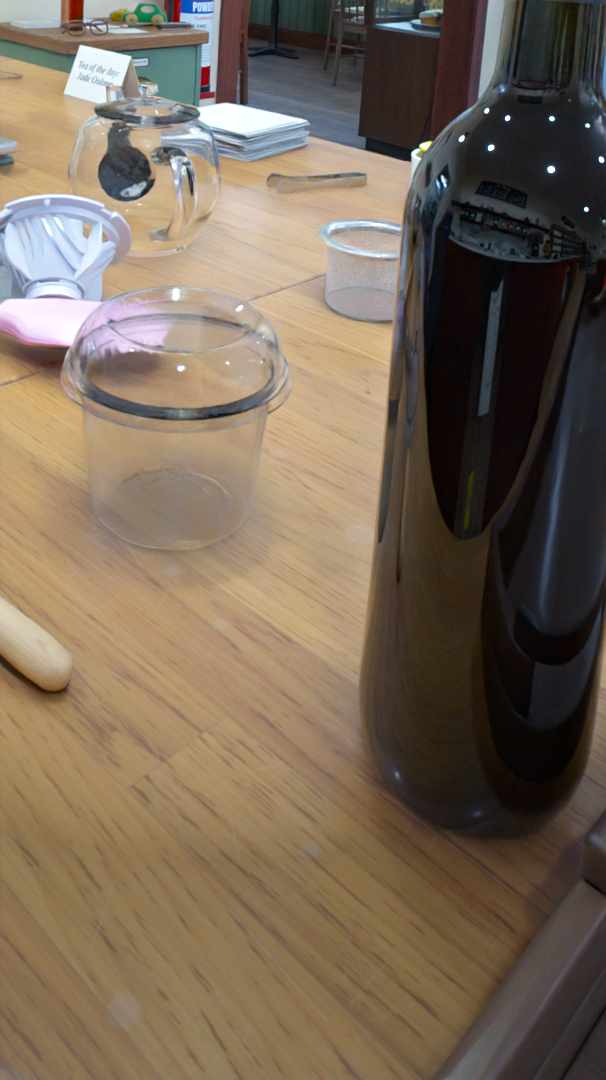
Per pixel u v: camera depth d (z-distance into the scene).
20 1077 0.240
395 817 0.315
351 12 7.476
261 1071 0.244
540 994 0.224
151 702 0.354
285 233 0.868
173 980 0.264
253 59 8.042
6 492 0.472
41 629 0.365
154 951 0.271
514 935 0.280
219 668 0.372
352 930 0.279
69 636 0.383
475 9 4.487
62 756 0.330
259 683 0.366
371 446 0.531
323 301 0.723
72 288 0.645
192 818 0.310
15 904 0.281
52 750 0.332
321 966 0.269
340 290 0.697
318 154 1.151
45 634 0.363
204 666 0.372
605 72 4.521
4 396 0.562
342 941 0.276
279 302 0.717
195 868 0.294
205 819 0.310
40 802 0.313
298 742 0.341
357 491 0.490
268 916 0.282
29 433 0.525
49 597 0.404
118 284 0.733
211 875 0.293
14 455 0.504
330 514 0.470
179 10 3.067
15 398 0.560
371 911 0.285
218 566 0.429
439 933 0.280
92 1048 0.247
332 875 0.295
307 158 1.130
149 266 0.772
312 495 0.484
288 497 0.481
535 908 0.288
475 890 0.293
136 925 0.277
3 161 1.002
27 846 0.298
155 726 0.344
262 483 0.492
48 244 0.643
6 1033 0.249
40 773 0.323
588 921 0.241
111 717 0.347
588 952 0.237
